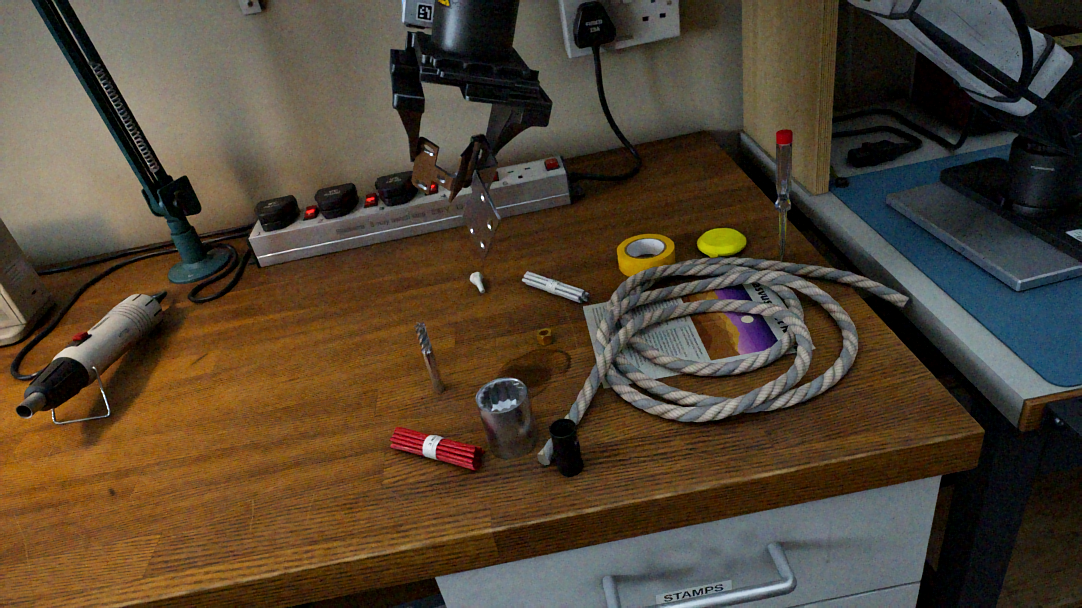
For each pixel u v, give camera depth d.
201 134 0.952
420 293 0.771
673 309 0.644
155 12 0.868
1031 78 0.557
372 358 0.684
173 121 0.939
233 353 0.735
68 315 0.875
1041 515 0.960
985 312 0.582
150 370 0.735
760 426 0.523
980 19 0.537
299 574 0.490
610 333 0.632
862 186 0.795
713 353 0.601
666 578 0.544
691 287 0.673
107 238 1.015
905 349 0.565
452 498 0.517
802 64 0.758
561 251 0.794
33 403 0.616
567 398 0.586
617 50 0.949
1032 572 0.897
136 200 0.990
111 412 0.678
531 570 0.522
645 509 0.491
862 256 0.702
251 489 0.561
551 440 0.533
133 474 0.602
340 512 0.524
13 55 0.877
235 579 0.490
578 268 0.757
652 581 0.544
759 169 0.981
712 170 0.901
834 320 0.611
